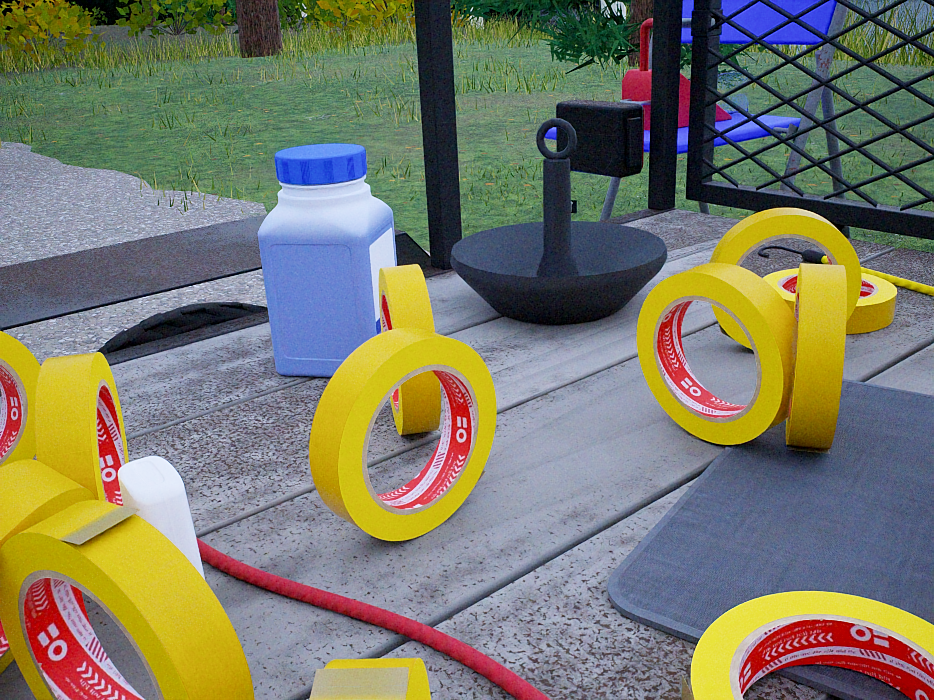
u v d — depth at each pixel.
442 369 0.468
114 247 0.945
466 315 0.823
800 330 0.495
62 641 0.348
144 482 0.383
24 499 0.340
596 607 0.425
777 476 0.522
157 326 0.916
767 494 0.504
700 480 0.521
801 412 0.503
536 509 0.508
